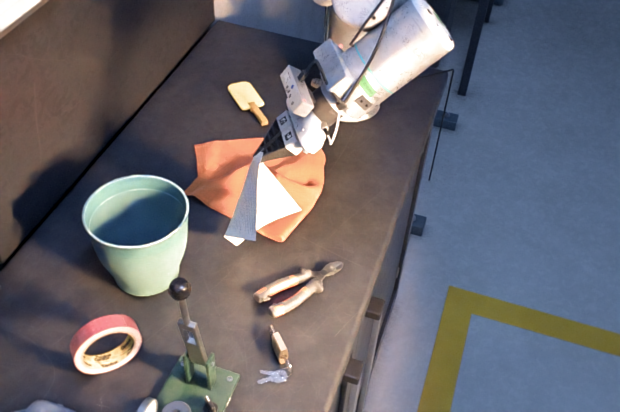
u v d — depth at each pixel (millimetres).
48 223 1422
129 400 1153
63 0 1307
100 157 1571
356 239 1432
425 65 1067
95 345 1224
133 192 1310
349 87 1061
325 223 1460
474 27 3259
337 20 1553
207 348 1231
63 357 1204
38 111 1322
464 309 2572
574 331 2526
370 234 1444
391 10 1027
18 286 1306
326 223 1460
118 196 1300
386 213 1489
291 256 1391
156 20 1671
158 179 1291
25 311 1267
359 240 1430
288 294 1324
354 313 1300
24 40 1230
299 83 1097
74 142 1468
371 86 1072
